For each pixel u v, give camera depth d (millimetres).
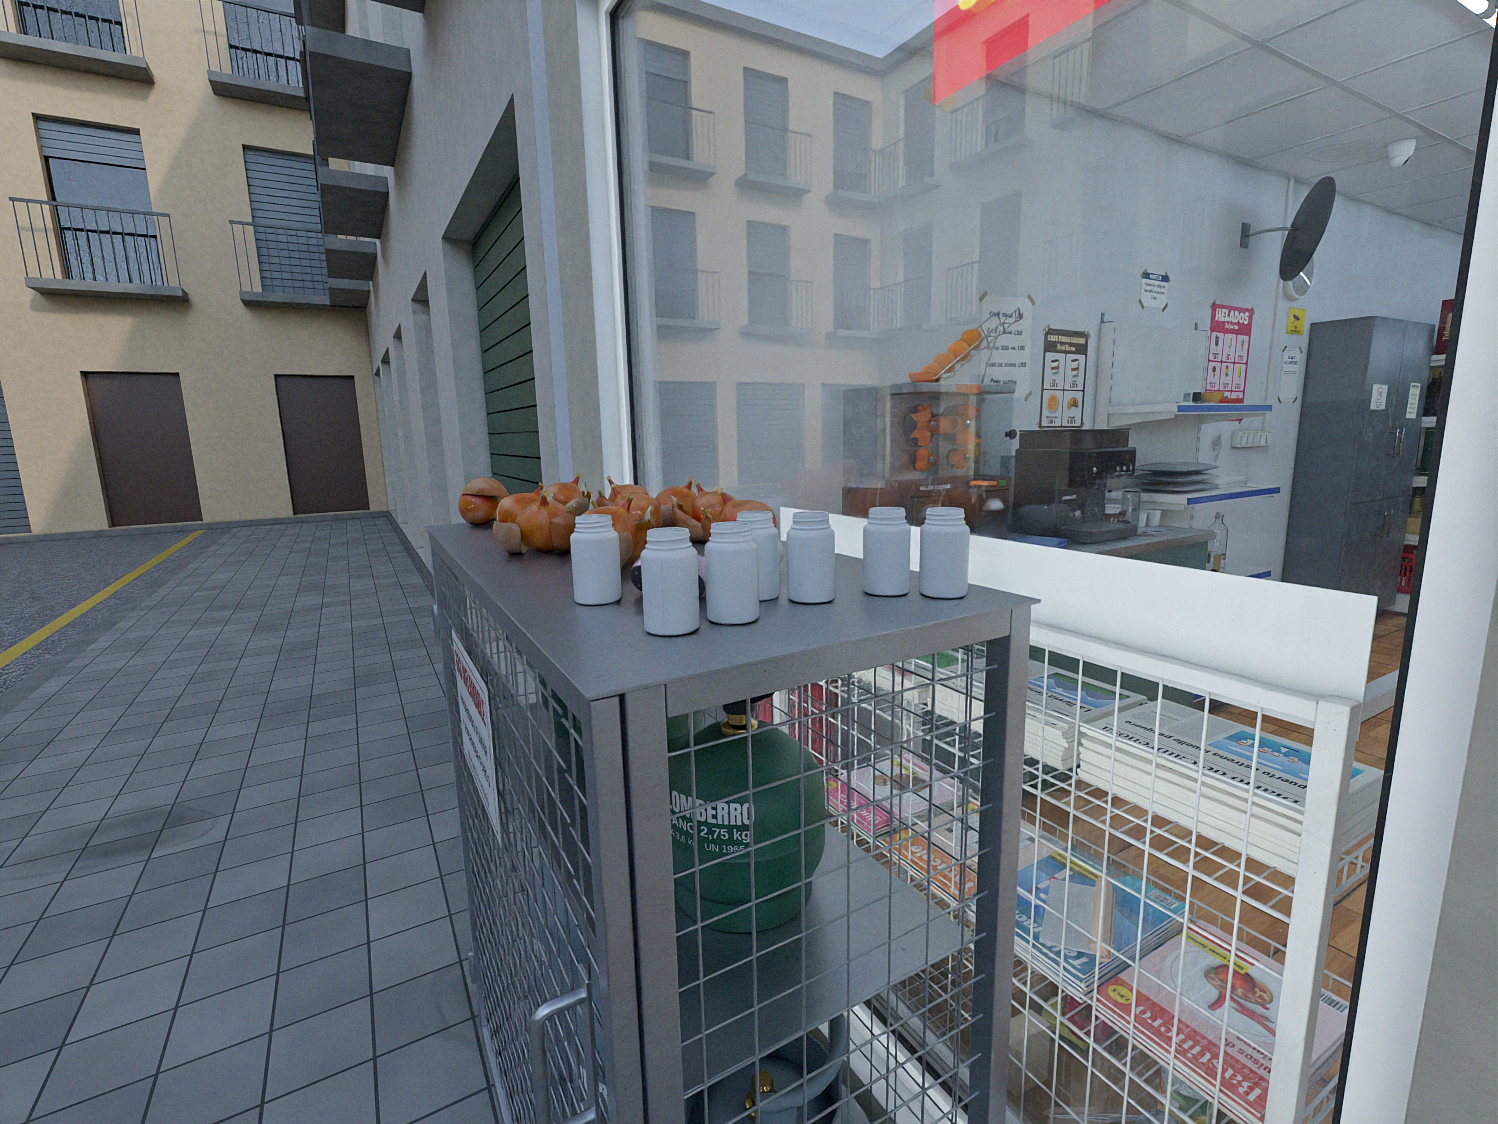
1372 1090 521
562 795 1073
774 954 738
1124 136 3012
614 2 1538
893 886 843
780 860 746
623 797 488
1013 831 715
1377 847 512
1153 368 3250
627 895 500
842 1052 788
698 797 747
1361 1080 527
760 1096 736
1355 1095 531
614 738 478
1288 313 3922
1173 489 2986
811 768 799
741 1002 677
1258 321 3779
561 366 1989
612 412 1756
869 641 578
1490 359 427
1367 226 4261
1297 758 896
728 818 731
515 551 970
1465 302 434
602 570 678
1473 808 419
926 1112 984
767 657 517
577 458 1950
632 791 486
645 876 501
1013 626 669
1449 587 454
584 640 569
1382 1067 514
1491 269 423
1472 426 437
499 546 973
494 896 1132
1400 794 488
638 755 484
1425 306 4865
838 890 838
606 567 680
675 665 503
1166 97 2787
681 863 764
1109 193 3015
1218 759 898
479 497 1285
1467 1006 431
